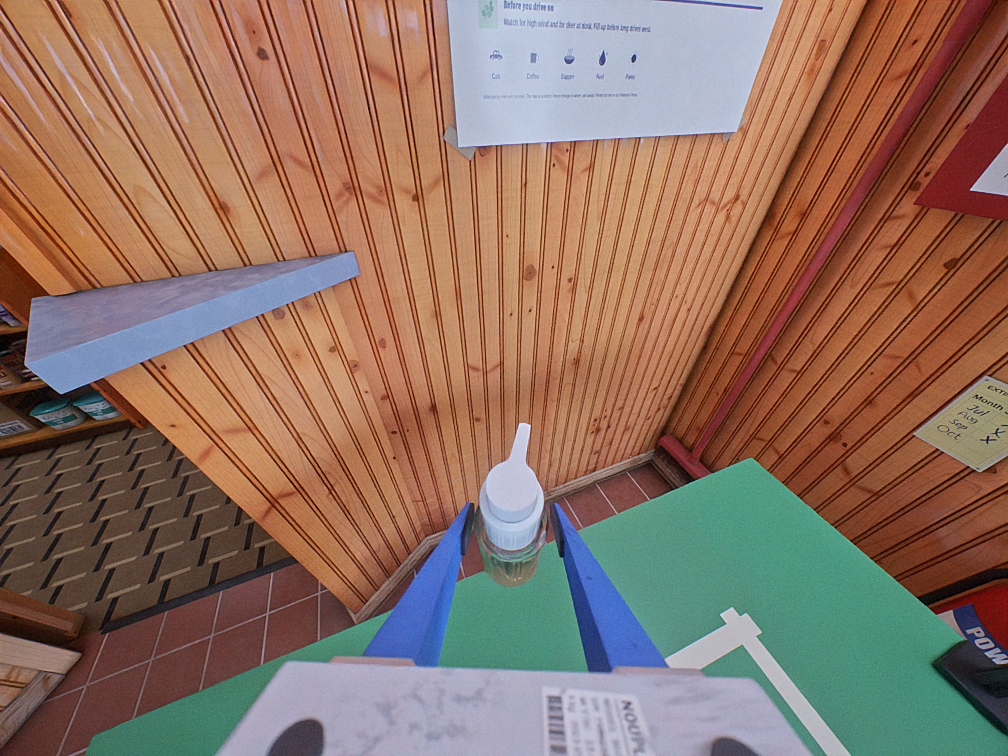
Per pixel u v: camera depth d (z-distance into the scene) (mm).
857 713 346
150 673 962
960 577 667
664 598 430
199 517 1326
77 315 381
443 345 703
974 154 472
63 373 331
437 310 648
